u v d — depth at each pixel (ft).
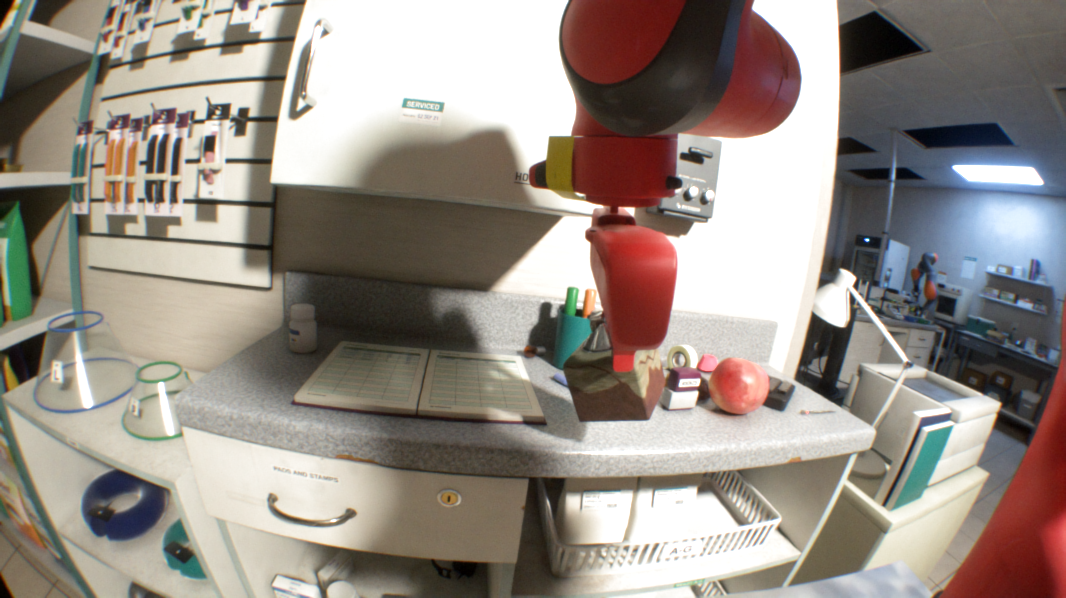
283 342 1.867
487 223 2.292
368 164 1.403
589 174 0.971
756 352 2.693
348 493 1.287
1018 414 7.264
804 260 2.684
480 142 1.454
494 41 1.369
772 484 2.368
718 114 0.604
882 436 2.573
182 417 1.117
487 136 1.453
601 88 0.552
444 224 2.255
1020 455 5.993
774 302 2.713
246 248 2.039
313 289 2.138
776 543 2.041
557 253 2.393
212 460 1.175
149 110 1.660
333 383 1.484
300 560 2.071
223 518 1.232
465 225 2.275
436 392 1.591
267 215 2.005
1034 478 0.320
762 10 2.218
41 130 1.379
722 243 2.545
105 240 1.766
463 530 1.392
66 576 1.173
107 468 1.824
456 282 2.338
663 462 1.451
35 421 0.930
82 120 1.461
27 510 1.051
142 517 1.573
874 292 10.144
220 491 1.206
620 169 0.928
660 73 0.492
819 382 3.927
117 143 1.437
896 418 2.469
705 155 2.100
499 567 1.628
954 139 7.887
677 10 0.439
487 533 1.410
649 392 1.230
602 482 1.927
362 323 2.229
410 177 1.441
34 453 1.035
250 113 1.845
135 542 1.479
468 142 1.447
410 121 1.392
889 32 5.005
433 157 1.438
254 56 1.761
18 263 1.142
